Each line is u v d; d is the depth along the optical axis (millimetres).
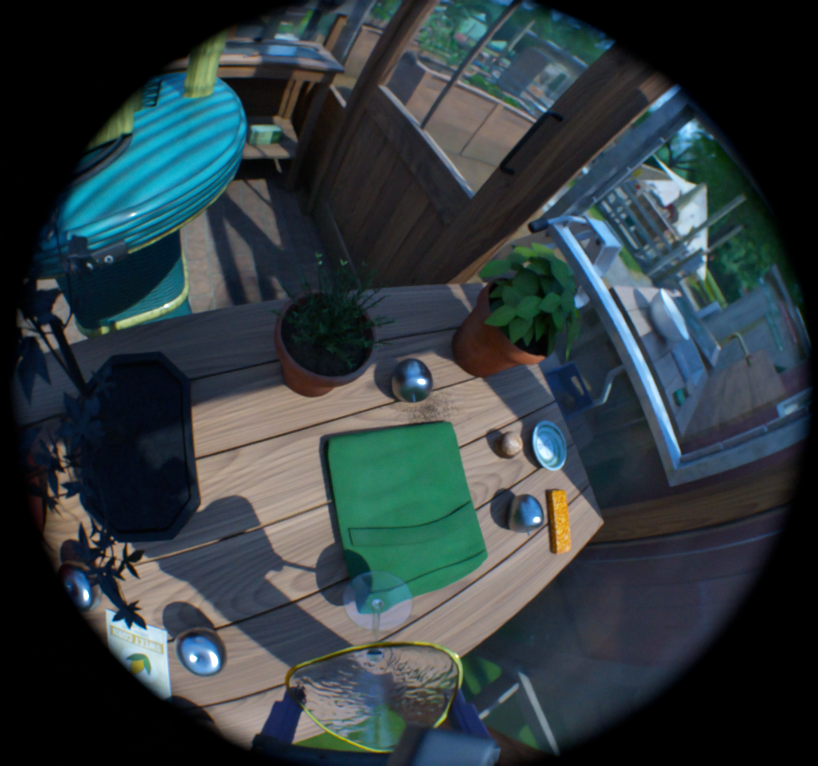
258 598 303
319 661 146
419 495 427
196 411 352
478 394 568
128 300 452
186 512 254
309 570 344
